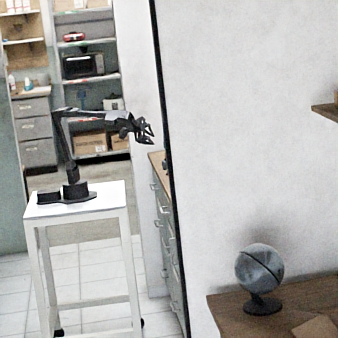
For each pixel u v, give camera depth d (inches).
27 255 221.68
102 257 213.21
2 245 224.64
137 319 146.12
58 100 337.14
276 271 86.08
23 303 186.95
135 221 242.77
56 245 227.77
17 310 183.12
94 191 151.43
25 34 328.51
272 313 87.48
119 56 168.66
